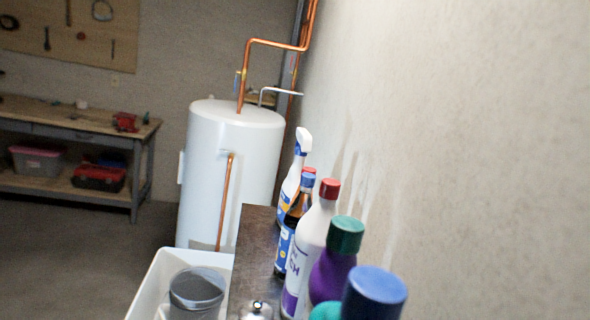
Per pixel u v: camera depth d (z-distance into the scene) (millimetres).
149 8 3437
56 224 3297
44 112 3248
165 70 3633
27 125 3147
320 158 1379
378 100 837
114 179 3469
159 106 3744
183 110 3778
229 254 1855
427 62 623
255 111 2038
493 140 425
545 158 347
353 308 344
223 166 1824
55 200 3668
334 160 1158
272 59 3687
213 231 1940
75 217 3460
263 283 785
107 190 3504
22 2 3318
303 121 1979
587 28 327
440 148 538
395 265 625
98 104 3685
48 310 2406
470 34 506
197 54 3610
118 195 3497
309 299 523
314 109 1684
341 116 1156
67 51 3475
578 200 307
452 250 471
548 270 325
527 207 360
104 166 3603
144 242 3306
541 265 333
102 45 3485
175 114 3785
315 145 1521
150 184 3913
